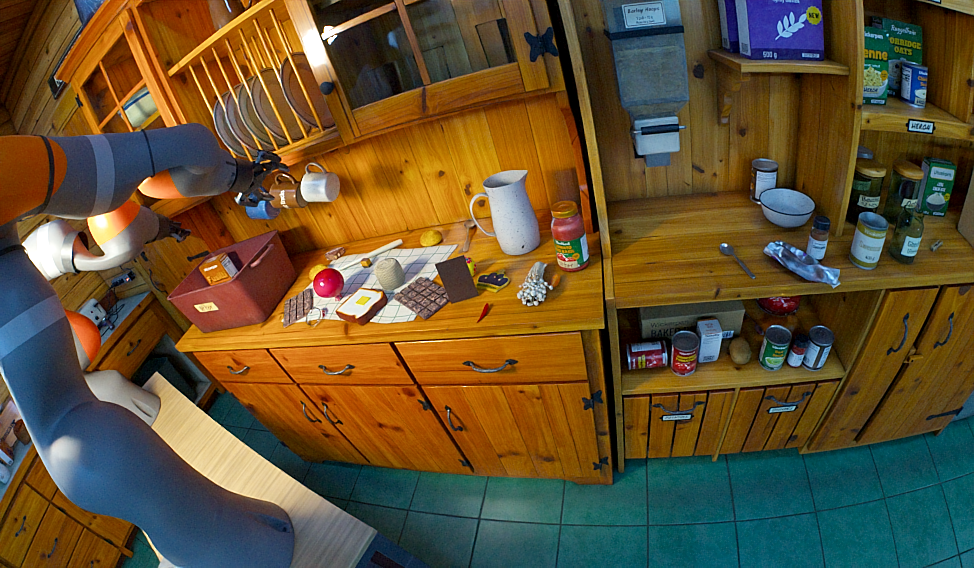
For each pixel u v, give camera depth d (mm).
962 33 349
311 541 631
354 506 1603
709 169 1018
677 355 1018
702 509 1224
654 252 917
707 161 1004
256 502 644
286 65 824
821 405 985
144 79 735
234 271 1304
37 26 774
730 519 1161
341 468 1777
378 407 1251
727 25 682
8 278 266
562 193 1172
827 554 930
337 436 1487
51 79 978
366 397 1222
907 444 1043
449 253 1162
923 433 1033
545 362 951
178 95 814
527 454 1288
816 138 774
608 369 1304
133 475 373
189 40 806
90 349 863
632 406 1127
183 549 450
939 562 673
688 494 1283
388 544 667
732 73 719
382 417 1293
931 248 634
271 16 702
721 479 1280
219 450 866
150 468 401
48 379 322
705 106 901
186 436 939
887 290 673
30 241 522
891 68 583
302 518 673
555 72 679
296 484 738
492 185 1016
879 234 611
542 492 1460
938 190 661
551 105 993
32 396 300
